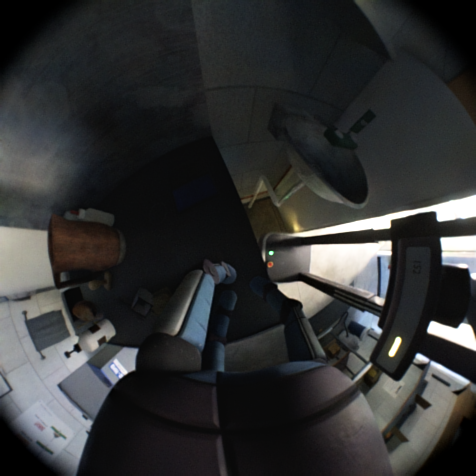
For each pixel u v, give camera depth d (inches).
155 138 6.42
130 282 7.84
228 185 9.04
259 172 22.57
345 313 44.03
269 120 8.80
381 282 45.33
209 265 2.56
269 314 8.53
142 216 8.39
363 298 10.33
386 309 5.27
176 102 4.11
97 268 4.66
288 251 35.09
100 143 3.04
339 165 8.45
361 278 47.83
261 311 8.52
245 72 3.05
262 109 7.25
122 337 6.91
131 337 7.12
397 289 2.88
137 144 5.78
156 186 8.65
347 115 5.66
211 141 9.31
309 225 28.98
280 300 3.04
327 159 9.06
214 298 8.38
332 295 18.27
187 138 8.41
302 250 35.44
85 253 3.41
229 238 8.76
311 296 44.66
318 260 45.97
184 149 9.08
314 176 5.93
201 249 8.58
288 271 34.68
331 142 4.56
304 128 7.31
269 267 34.40
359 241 13.33
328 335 43.76
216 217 8.80
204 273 2.15
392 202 5.83
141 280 7.99
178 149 9.04
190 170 8.82
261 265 8.77
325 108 6.12
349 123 6.26
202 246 8.60
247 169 20.10
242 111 7.26
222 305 4.07
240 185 26.31
